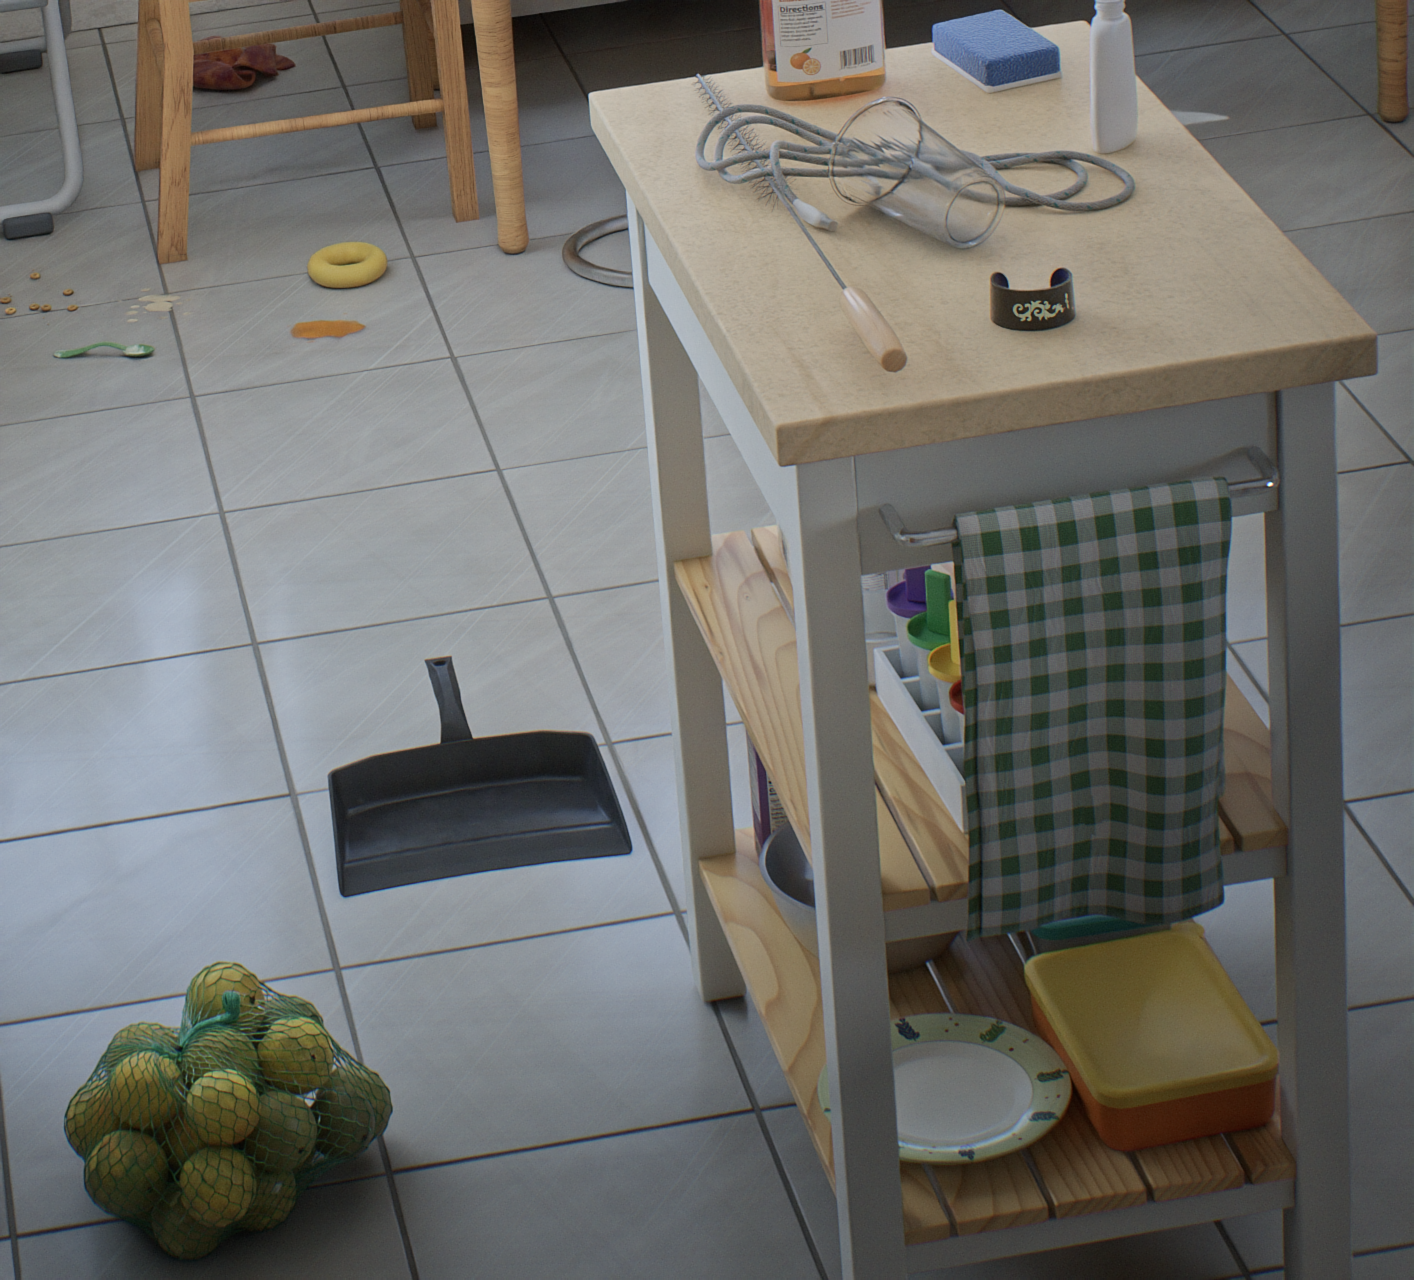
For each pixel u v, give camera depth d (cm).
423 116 600.7
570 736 425.9
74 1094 383.5
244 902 411.5
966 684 302.3
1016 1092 341.3
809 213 329.2
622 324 530.9
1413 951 383.6
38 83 634.6
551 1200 361.4
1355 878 395.8
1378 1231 346.3
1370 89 579.4
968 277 317.7
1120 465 306.8
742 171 338.6
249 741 441.0
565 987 391.9
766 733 340.6
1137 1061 335.5
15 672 460.5
